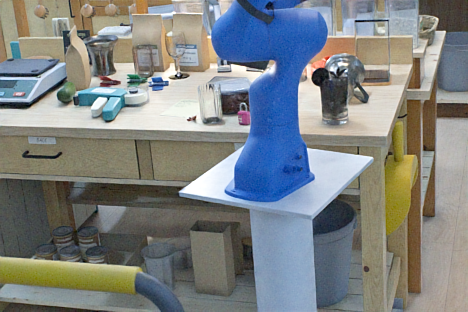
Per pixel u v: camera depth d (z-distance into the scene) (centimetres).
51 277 110.6
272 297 218.1
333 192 201.0
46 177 272.9
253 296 291.6
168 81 288.5
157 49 300.6
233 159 223.5
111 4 324.6
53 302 299.0
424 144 372.3
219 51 197.9
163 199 349.4
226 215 401.2
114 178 266.3
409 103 301.7
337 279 279.4
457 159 438.2
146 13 315.6
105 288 109.0
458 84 490.9
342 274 280.3
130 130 254.5
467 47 480.6
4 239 337.9
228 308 286.1
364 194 245.2
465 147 451.2
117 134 256.2
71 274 109.9
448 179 417.7
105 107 261.9
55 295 302.4
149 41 300.3
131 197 353.6
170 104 271.4
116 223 402.7
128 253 325.1
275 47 195.9
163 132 251.8
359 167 212.7
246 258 315.5
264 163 200.6
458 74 488.2
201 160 255.5
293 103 202.7
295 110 204.0
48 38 322.6
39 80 283.7
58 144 266.9
